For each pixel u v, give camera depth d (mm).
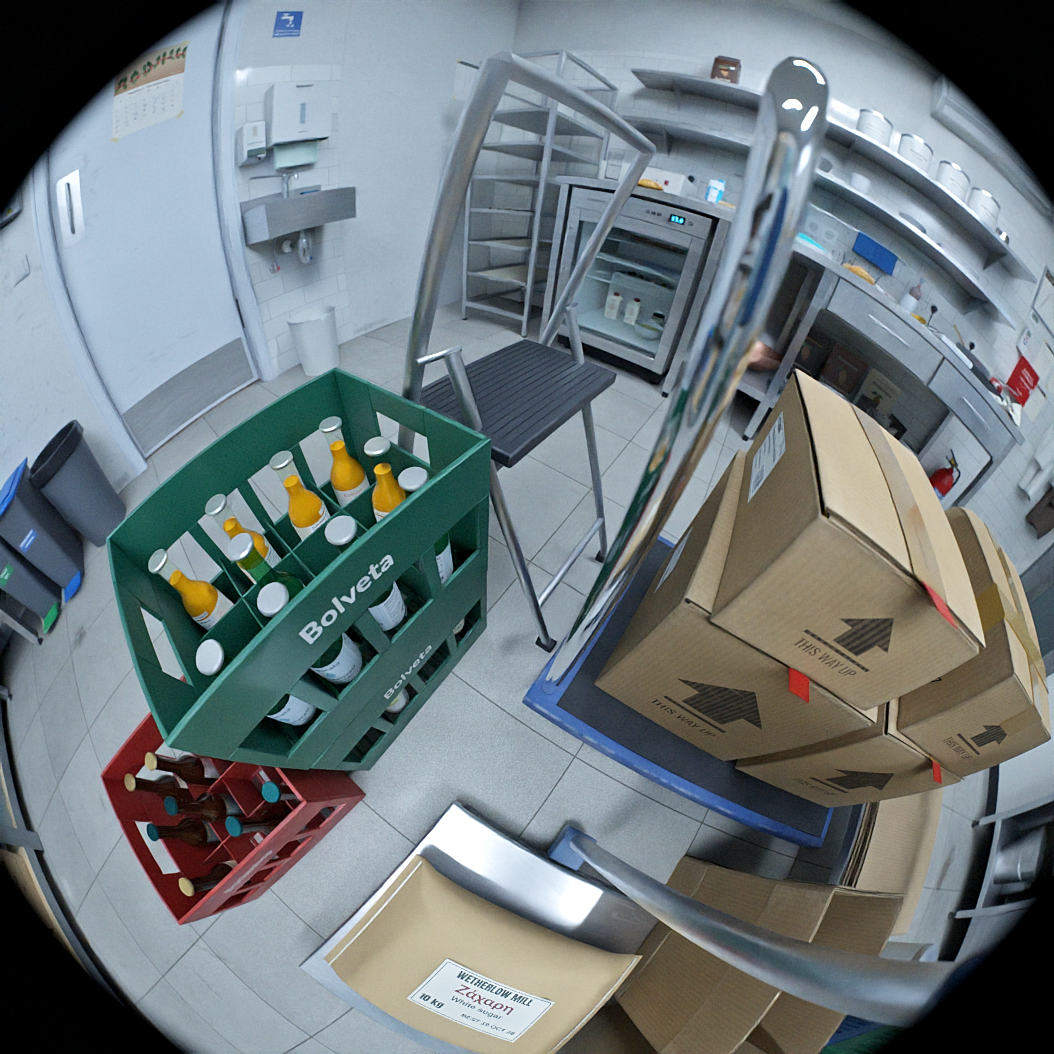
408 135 927
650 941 315
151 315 648
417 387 380
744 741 380
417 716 619
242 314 1026
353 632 644
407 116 821
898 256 664
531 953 247
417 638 441
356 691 358
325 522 447
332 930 303
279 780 434
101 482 611
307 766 324
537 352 576
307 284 1185
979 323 490
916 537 153
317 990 183
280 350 1288
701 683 354
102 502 621
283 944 241
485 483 385
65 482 432
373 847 443
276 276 1024
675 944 274
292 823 292
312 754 325
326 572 235
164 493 269
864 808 345
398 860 436
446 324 1785
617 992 234
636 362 1443
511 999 182
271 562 415
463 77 751
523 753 601
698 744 468
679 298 1130
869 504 165
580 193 991
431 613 441
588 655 568
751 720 340
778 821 385
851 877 245
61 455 389
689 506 1061
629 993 219
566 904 368
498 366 526
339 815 438
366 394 411
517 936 271
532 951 250
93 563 614
